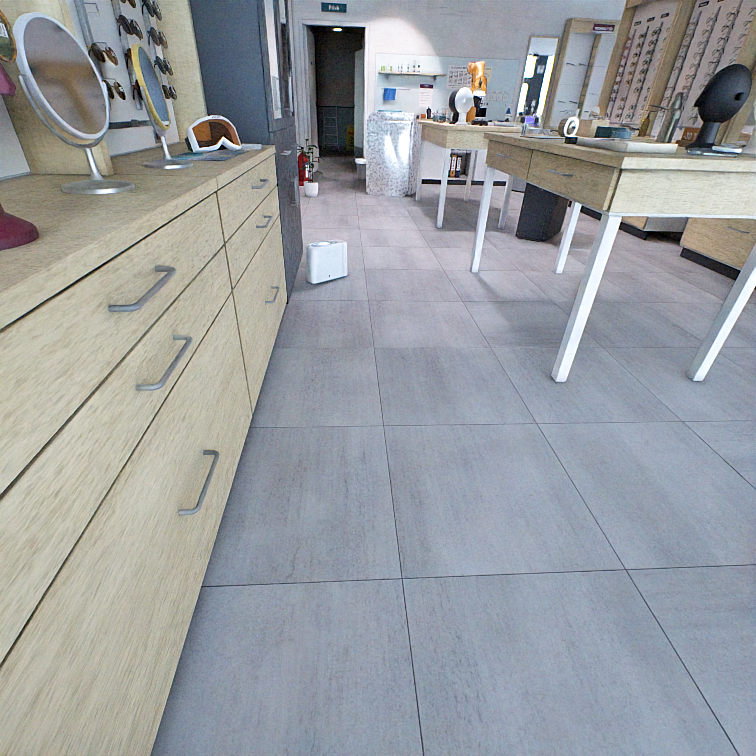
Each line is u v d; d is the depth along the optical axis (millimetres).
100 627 528
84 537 496
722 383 1869
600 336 2229
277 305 1903
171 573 741
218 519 1014
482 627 948
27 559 408
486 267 3163
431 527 1170
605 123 2407
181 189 836
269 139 1827
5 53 807
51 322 442
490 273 3047
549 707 824
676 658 907
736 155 1420
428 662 884
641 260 3456
